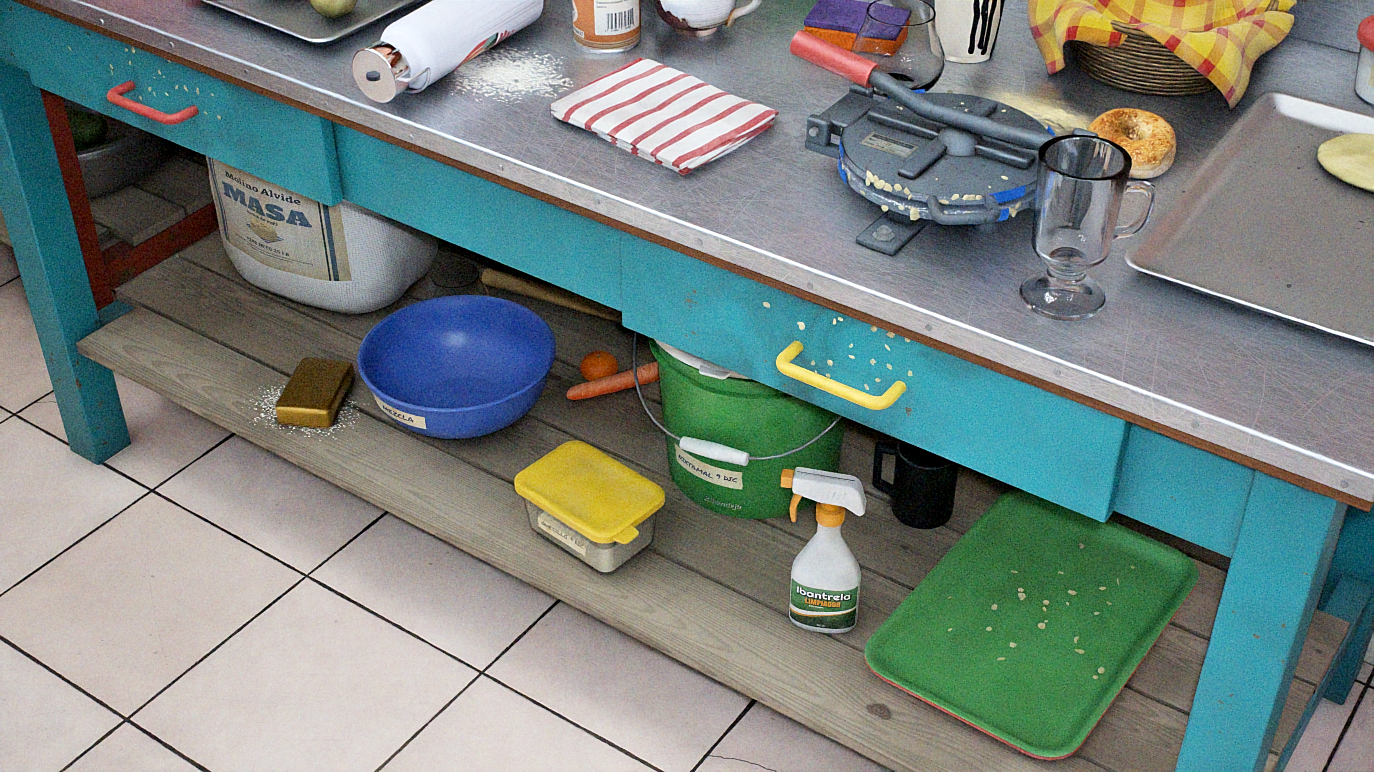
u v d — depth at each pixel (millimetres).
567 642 2318
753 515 2162
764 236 1544
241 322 2523
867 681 1946
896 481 2137
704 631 2010
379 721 2205
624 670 2277
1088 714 1881
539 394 2283
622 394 2381
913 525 2148
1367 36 1716
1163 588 2056
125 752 2164
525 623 2348
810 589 1965
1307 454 1297
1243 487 1396
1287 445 1305
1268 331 1423
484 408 2196
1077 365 1386
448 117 1727
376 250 2469
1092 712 1877
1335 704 2227
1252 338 1415
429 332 2405
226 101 1915
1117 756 1857
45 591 2399
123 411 2731
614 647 2311
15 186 2323
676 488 2218
